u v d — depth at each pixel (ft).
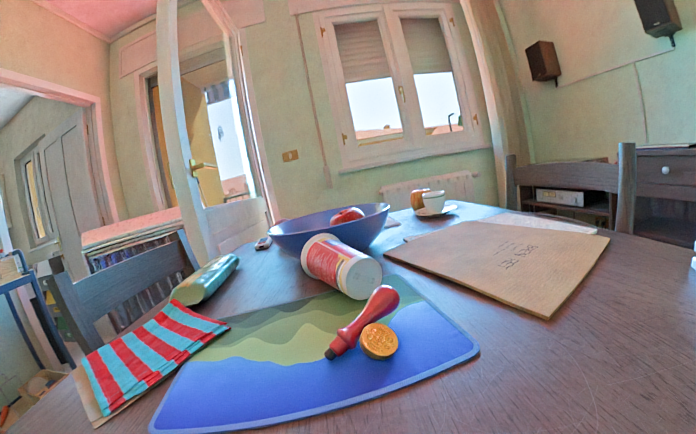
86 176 4.400
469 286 0.785
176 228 3.921
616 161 3.318
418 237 1.508
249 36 5.001
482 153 6.060
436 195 1.984
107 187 4.693
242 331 0.790
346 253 0.896
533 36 4.746
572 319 0.495
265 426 0.402
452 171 6.069
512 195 1.916
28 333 1.985
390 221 2.160
